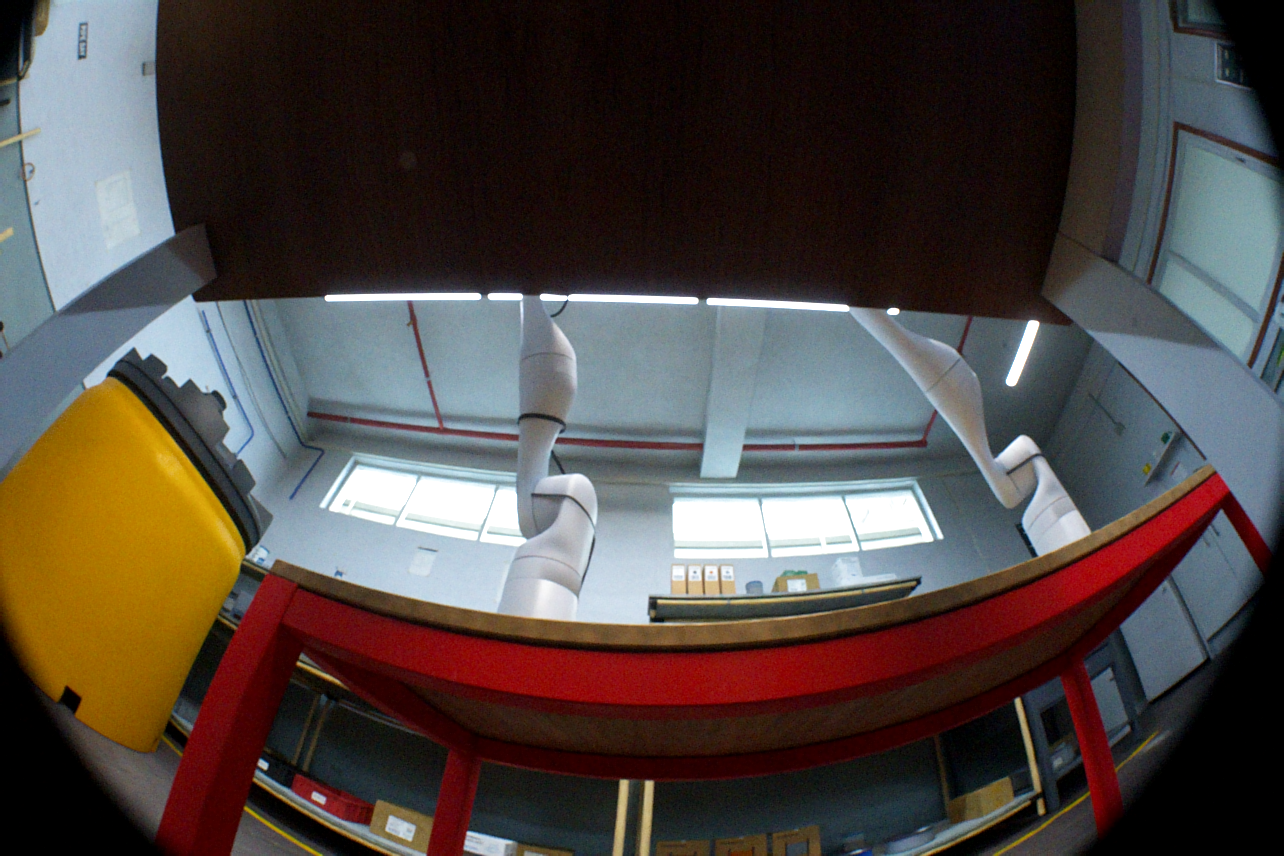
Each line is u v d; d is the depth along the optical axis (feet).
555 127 0.720
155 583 2.053
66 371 0.390
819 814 3.651
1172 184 4.044
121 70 3.087
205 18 0.535
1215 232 2.858
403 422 10.875
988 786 2.094
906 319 8.385
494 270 0.864
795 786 4.211
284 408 9.928
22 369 0.253
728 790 4.344
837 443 9.861
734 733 1.131
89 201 3.332
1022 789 1.936
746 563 8.270
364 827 2.332
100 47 2.291
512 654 0.705
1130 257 6.185
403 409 10.642
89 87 2.451
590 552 1.911
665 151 0.729
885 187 0.716
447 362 9.779
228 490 3.406
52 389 0.343
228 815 0.245
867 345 8.776
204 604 2.686
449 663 0.678
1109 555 0.553
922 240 0.756
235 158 0.743
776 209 0.763
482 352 9.567
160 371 3.028
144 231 4.968
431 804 3.851
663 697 0.620
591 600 7.644
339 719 4.790
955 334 8.429
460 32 0.632
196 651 2.440
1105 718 2.132
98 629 1.155
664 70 0.658
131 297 0.598
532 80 0.678
